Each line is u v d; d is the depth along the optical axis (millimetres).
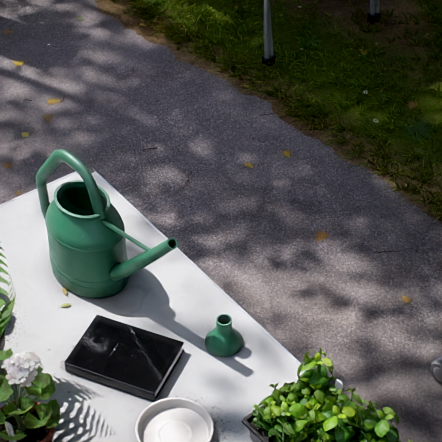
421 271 3066
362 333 2874
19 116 3674
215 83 3836
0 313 1736
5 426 1613
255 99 3756
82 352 1866
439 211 3277
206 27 4151
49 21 4193
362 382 2738
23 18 4214
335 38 4091
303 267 3080
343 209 3285
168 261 2089
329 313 2934
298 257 3113
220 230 3206
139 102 3740
